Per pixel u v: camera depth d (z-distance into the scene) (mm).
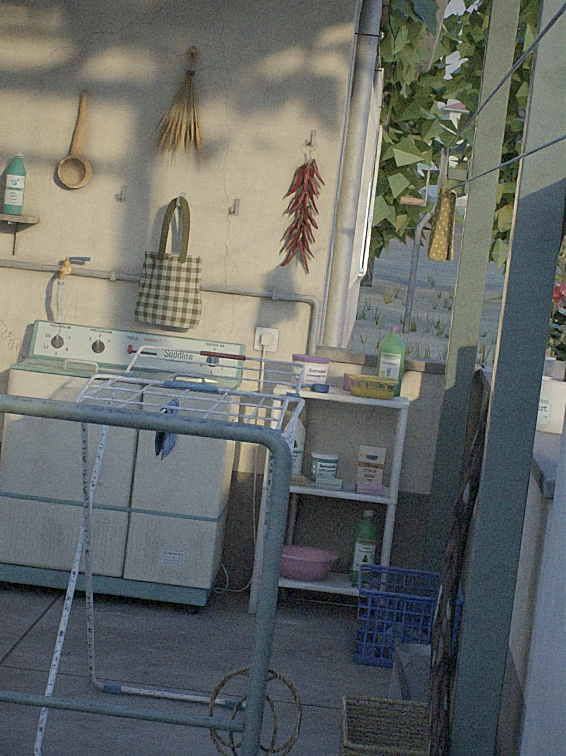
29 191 7171
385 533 6851
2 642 6049
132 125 7130
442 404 6955
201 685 5805
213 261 7156
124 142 7137
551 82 4079
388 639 6405
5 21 7123
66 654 5992
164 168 7137
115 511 6719
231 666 6083
